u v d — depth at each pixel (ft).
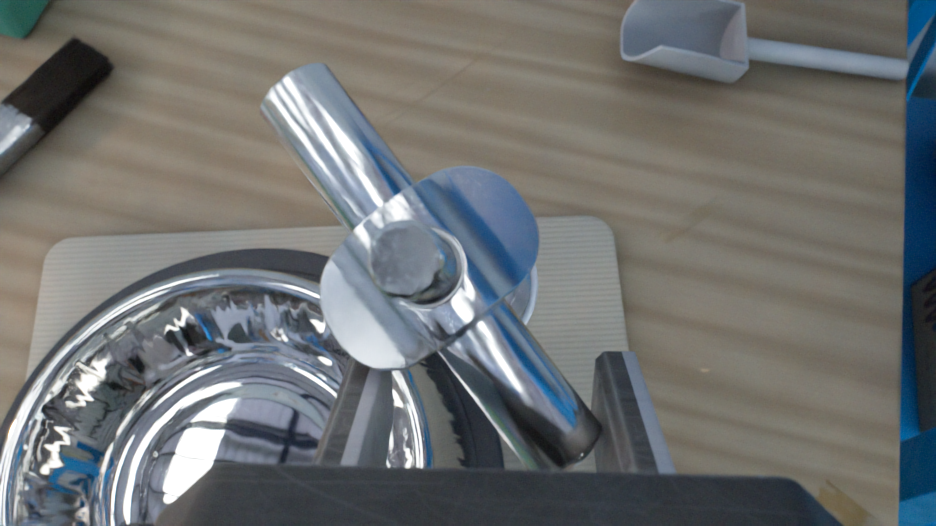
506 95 1.584
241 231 1.459
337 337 0.579
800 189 1.505
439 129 1.555
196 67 1.611
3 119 1.513
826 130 1.552
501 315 0.553
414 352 0.554
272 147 1.542
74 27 1.648
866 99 1.578
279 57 1.619
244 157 1.534
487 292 0.537
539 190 1.506
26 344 1.397
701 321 1.409
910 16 2.251
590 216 1.468
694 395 1.360
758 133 1.550
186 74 1.605
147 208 1.494
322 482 0.412
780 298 1.424
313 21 1.652
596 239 1.451
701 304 1.421
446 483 0.410
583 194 1.502
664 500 0.399
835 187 1.506
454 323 0.532
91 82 1.570
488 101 1.579
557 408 0.545
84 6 1.668
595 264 1.433
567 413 0.546
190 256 1.441
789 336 1.398
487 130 1.554
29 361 1.370
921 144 2.455
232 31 1.643
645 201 1.496
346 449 0.495
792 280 1.437
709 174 1.517
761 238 1.468
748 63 1.501
